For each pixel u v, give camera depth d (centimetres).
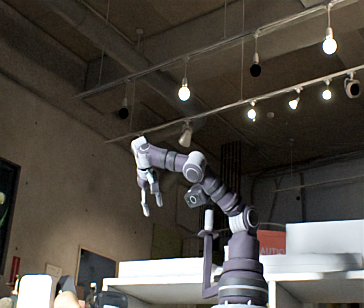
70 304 144.5
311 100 710.9
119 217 691.2
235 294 138.0
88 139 665.6
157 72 561.6
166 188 765.8
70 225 621.2
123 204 701.1
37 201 587.3
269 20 516.6
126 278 196.8
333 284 172.1
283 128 784.8
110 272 660.5
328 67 642.2
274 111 743.3
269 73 662.4
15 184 573.2
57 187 613.4
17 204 565.2
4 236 554.7
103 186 675.3
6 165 569.5
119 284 197.3
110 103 653.6
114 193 690.0
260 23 522.2
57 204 609.8
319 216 837.0
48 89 610.4
